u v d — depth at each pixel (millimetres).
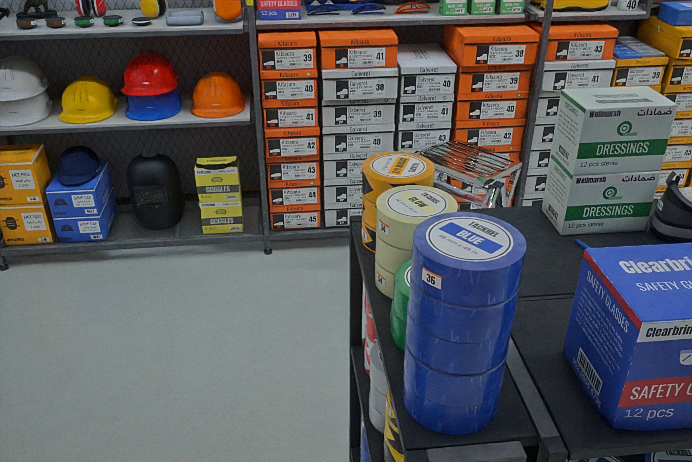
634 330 713
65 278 2817
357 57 2603
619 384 753
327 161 2825
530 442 785
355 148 2804
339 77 2616
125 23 2586
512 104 2784
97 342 2455
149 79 2685
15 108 2681
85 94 2703
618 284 757
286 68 2604
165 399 2202
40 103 2743
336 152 2805
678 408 773
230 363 2355
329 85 2631
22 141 3072
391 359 898
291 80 2624
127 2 2813
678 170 3039
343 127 2751
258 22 2607
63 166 2811
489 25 2739
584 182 1128
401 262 973
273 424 2107
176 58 2956
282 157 2790
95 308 2635
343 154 2814
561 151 1157
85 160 2824
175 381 2276
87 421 2118
